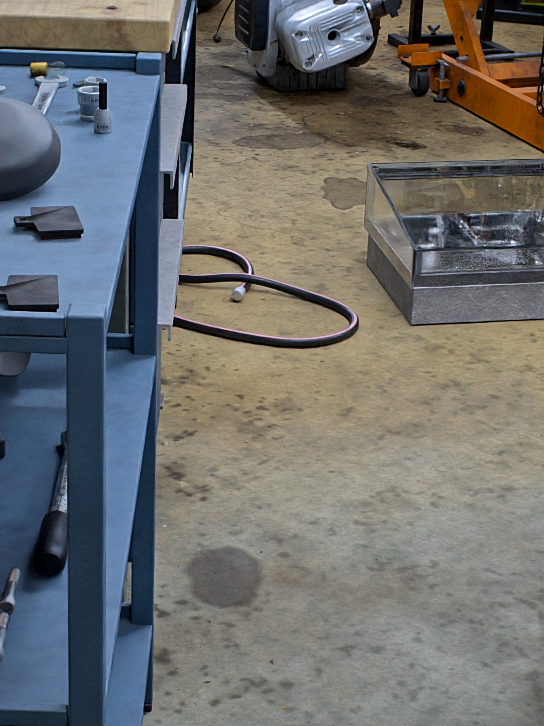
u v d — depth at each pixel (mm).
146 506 2294
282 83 5228
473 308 3684
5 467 1929
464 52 5178
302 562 2787
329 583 2732
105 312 1380
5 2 2205
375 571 2770
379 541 2856
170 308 2481
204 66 5494
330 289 3841
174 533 2855
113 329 2335
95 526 1433
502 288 3679
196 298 3767
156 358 2218
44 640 1625
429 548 2841
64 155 1788
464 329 3666
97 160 1777
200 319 3663
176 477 3030
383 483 3037
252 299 3773
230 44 5755
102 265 1514
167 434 3177
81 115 1900
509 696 2475
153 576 2335
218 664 2521
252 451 3128
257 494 2985
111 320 2330
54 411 2060
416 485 3035
